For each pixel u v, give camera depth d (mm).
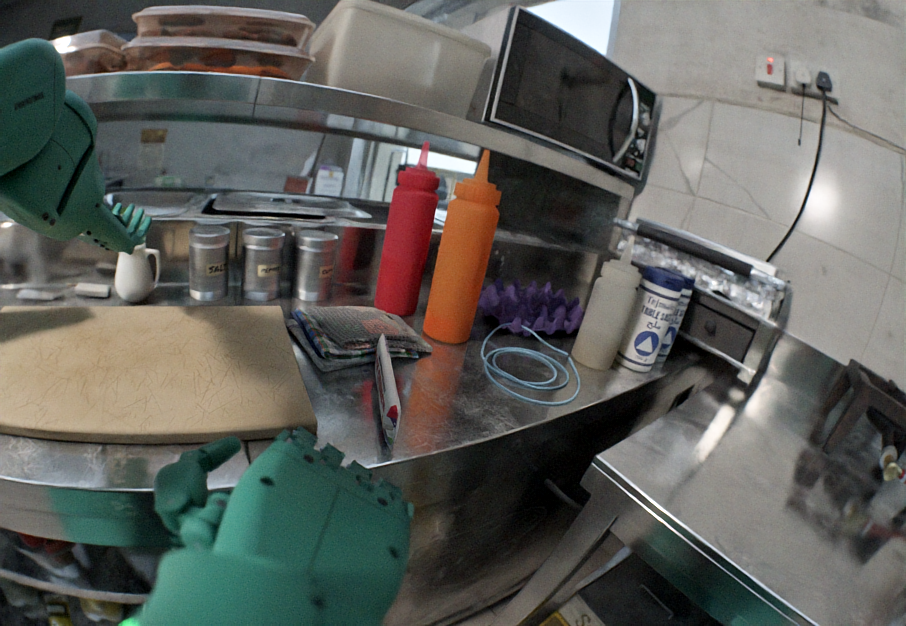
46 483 113
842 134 439
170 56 365
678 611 374
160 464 194
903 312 342
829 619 83
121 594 225
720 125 739
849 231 471
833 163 481
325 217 650
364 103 524
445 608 585
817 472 295
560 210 1215
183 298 445
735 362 539
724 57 674
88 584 197
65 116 125
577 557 347
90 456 161
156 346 300
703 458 334
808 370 557
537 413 393
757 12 531
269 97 443
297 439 168
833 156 477
